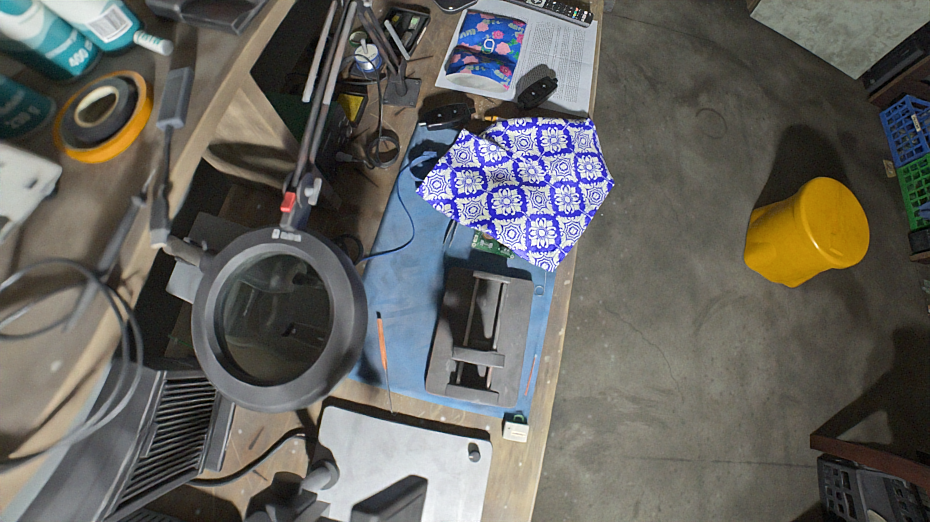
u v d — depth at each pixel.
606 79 1.939
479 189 0.696
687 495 1.171
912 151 1.947
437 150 0.741
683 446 1.250
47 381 0.198
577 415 1.289
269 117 0.419
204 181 0.670
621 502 1.158
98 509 0.317
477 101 0.797
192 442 0.433
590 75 0.849
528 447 0.539
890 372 1.387
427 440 0.523
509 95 0.809
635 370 1.368
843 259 1.188
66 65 0.285
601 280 1.508
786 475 1.202
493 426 0.550
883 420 1.300
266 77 0.802
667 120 1.862
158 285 0.577
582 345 1.398
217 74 0.310
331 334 0.343
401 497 0.282
